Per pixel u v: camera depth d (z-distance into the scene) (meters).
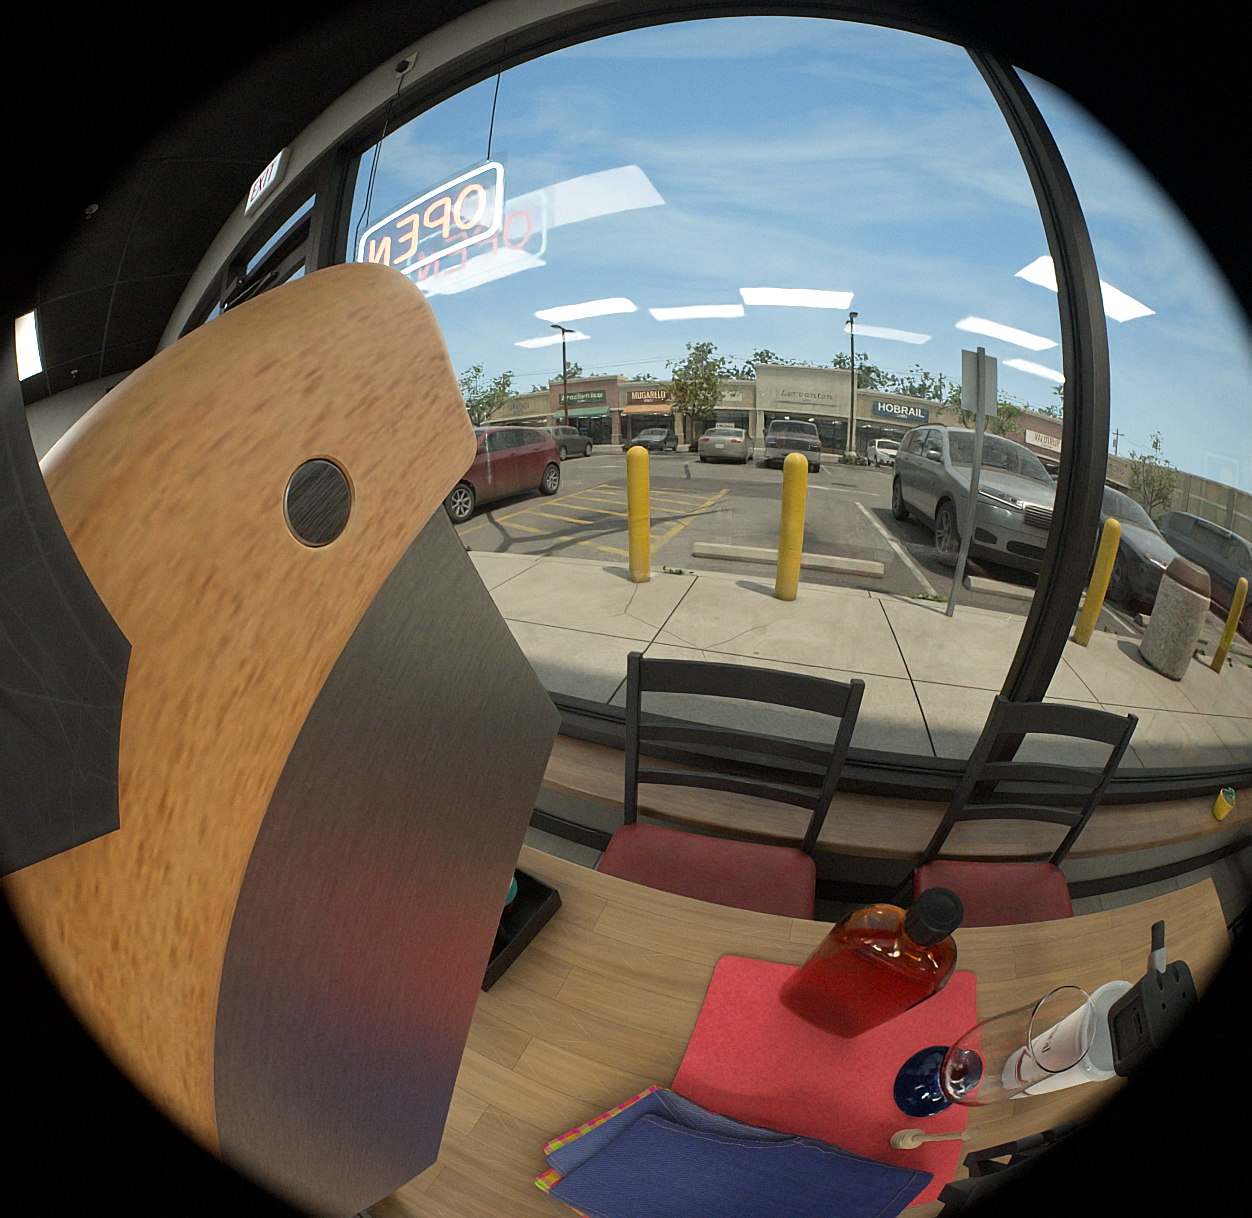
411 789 0.054
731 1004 0.257
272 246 0.733
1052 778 0.493
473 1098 0.165
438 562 0.057
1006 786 0.684
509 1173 0.099
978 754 0.536
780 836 0.740
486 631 0.073
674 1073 0.201
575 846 1.211
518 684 0.088
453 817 0.066
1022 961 0.201
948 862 0.592
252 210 0.631
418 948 0.052
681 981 0.287
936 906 0.148
